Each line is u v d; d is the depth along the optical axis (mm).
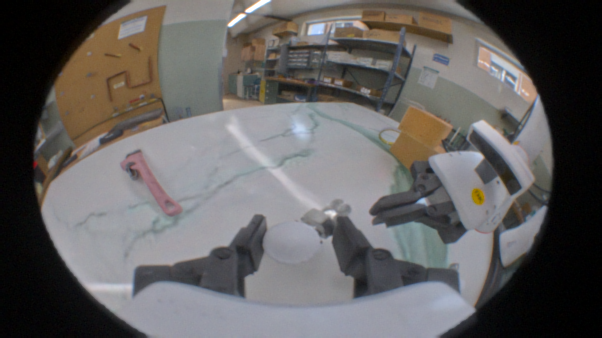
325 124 458
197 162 244
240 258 50
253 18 1516
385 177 273
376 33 717
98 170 154
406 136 306
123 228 98
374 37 774
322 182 243
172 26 249
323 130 415
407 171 302
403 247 143
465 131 837
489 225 67
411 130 243
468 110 700
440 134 186
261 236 76
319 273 119
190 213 160
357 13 785
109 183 145
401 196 91
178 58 507
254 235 64
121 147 242
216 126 371
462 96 682
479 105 544
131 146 253
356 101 1880
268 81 2353
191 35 405
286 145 323
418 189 93
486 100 429
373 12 542
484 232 72
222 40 567
